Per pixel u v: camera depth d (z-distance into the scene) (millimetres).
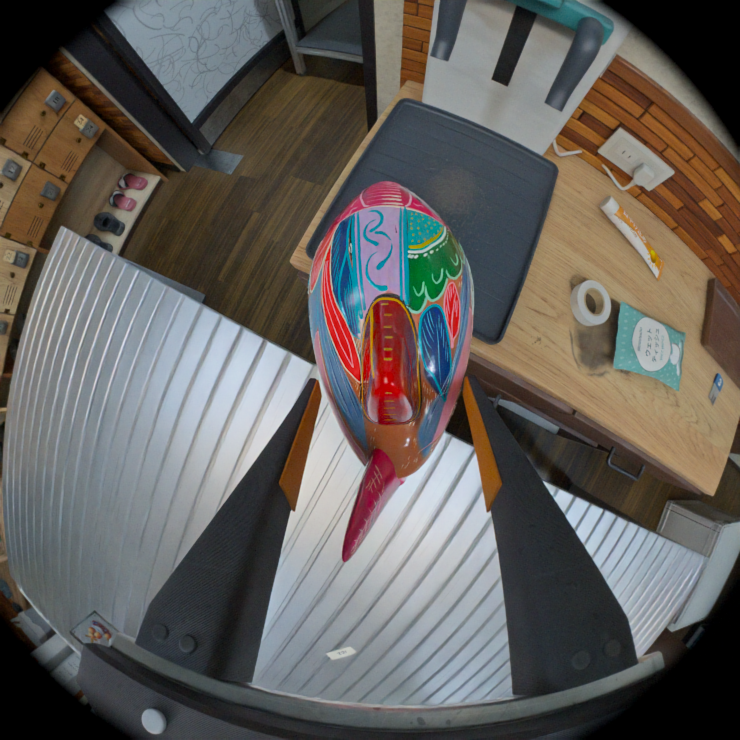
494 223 364
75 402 473
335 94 1228
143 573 455
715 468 331
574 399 362
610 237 362
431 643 416
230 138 1257
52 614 483
